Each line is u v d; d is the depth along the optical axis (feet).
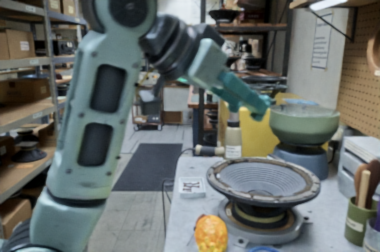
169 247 2.562
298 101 4.980
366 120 3.678
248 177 3.133
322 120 3.557
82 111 1.016
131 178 11.113
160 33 1.048
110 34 0.980
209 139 8.468
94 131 1.081
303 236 2.738
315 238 2.713
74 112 1.015
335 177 4.005
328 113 4.074
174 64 1.127
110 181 1.143
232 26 6.440
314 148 4.029
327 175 3.913
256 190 2.987
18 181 6.808
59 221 1.098
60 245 1.122
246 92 1.237
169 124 19.162
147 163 12.561
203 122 6.936
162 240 7.587
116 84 1.070
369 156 2.934
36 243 1.108
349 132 4.129
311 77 5.686
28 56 7.718
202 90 6.758
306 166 3.762
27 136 9.410
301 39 6.264
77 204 1.099
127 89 1.060
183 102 18.636
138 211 8.905
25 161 7.832
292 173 3.027
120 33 0.988
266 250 2.533
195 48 1.116
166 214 8.748
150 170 11.841
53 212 1.085
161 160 12.914
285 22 7.408
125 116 1.088
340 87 4.339
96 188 1.111
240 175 3.122
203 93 6.774
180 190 3.557
